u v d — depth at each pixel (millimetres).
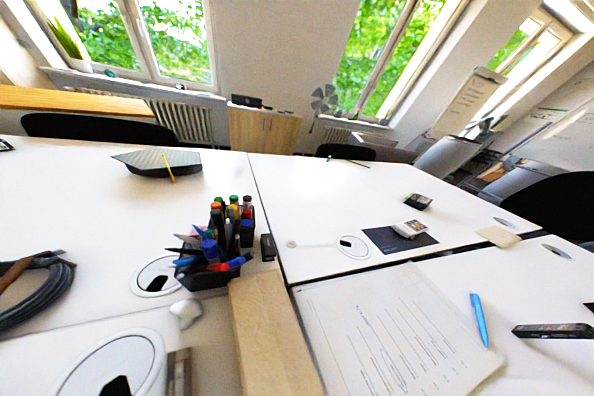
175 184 493
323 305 282
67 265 249
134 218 361
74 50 1523
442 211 667
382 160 1845
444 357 251
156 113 1962
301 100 2219
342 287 316
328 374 213
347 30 1726
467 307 334
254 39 1661
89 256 278
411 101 2602
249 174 632
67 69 1641
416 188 834
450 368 241
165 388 121
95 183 434
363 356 235
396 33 2001
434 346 261
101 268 266
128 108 956
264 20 1572
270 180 626
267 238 347
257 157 800
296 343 183
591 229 865
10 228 294
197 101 1983
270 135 2140
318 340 241
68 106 788
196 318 223
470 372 241
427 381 225
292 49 1782
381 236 463
